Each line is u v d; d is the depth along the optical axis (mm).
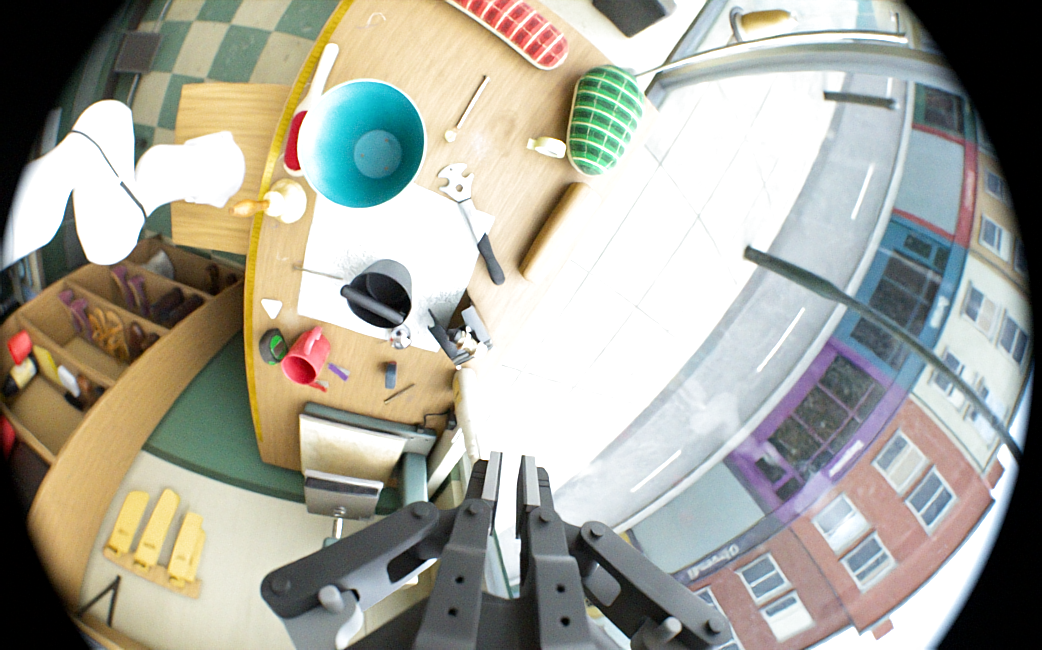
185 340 559
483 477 104
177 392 538
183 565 228
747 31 158
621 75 286
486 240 464
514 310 599
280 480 664
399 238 438
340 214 379
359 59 237
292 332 467
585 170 402
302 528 592
